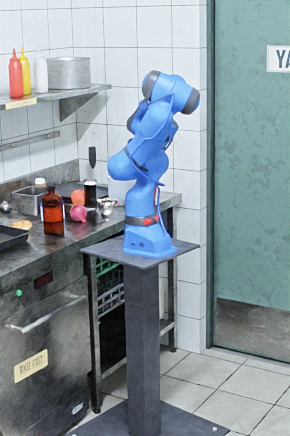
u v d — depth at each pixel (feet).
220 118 11.854
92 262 10.314
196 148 11.831
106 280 12.553
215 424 10.582
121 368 12.413
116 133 12.586
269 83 11.251
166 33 11.574
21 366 9.247
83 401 10.712
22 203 11.072
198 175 11.942
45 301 9.500
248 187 11.910
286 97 11.164
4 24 11.077
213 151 12.074
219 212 12.319
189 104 8.517
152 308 9.730
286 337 12.249
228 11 11.294
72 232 10.182
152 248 9.198
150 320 9.744
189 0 11.213
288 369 12.214
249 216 12.038
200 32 11.292
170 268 12.475
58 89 11.552
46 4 11.841
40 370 9.605
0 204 11.490
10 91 10.646
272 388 11.621
